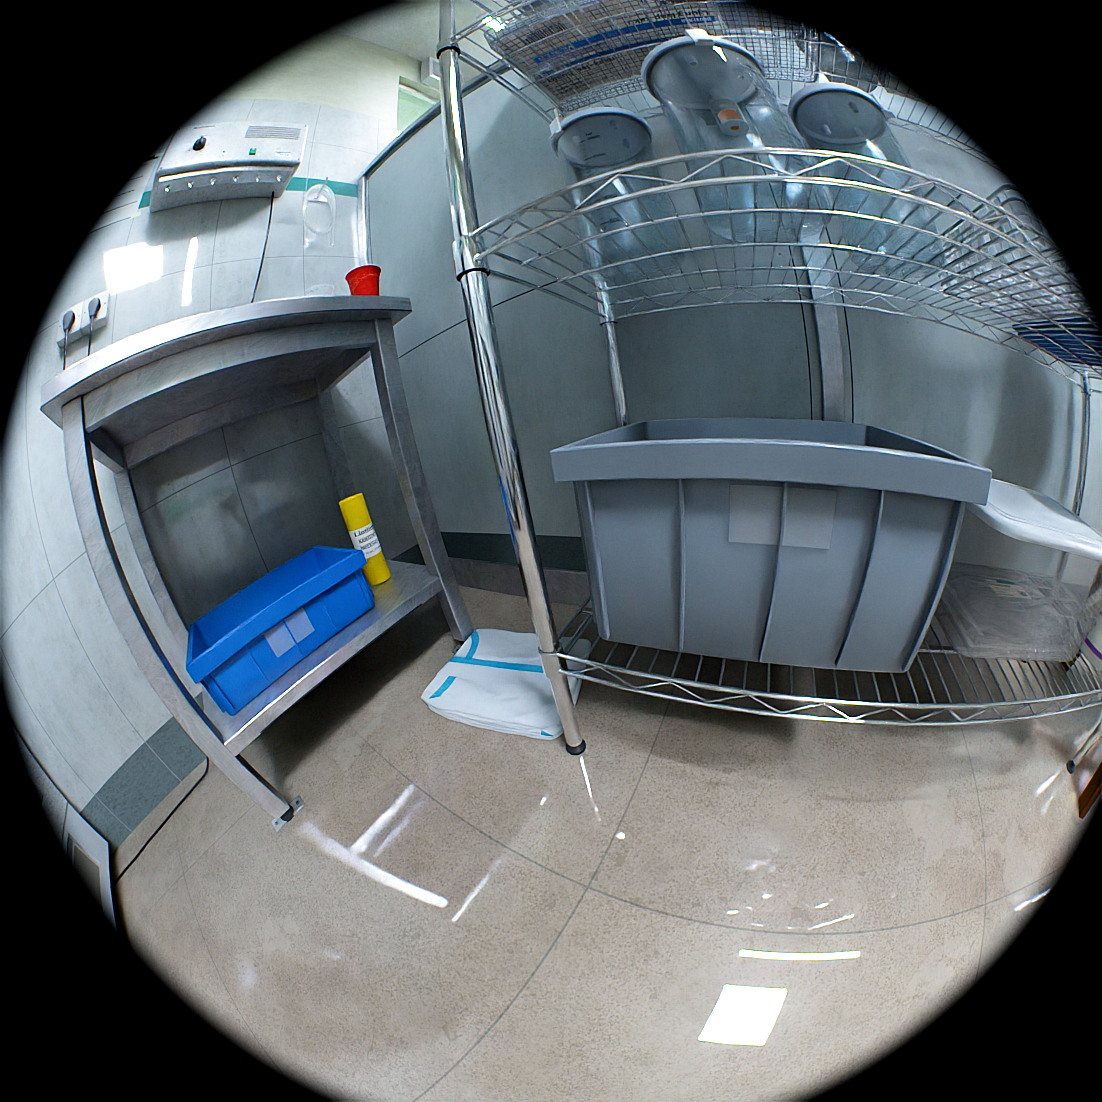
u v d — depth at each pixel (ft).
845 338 1.073
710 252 1.187
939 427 0.945
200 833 0.709
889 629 0.688
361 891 0.820
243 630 1.124
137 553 0.867
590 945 0.675
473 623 2.815
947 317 0.565
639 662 2.086
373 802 1.299
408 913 0.770
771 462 0.673
